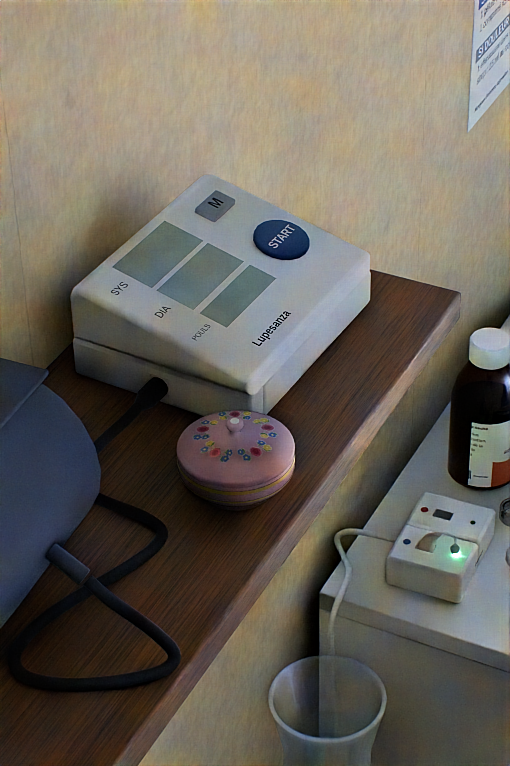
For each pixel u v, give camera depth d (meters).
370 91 1.273
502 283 1.709
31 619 0.801
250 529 0.846
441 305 0.988
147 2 0.951
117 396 0.929
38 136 0.887
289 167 1.178
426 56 1.358
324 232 0.974
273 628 1.380
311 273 0.947
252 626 1.337
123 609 0.775
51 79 0.884
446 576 1.362
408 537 1.393
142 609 0.805
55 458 0.777
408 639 1.374
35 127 0.882
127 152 0.974
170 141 1.016
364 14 1.226
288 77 1.139
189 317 0.906
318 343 0.940
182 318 0.904
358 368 0.944
